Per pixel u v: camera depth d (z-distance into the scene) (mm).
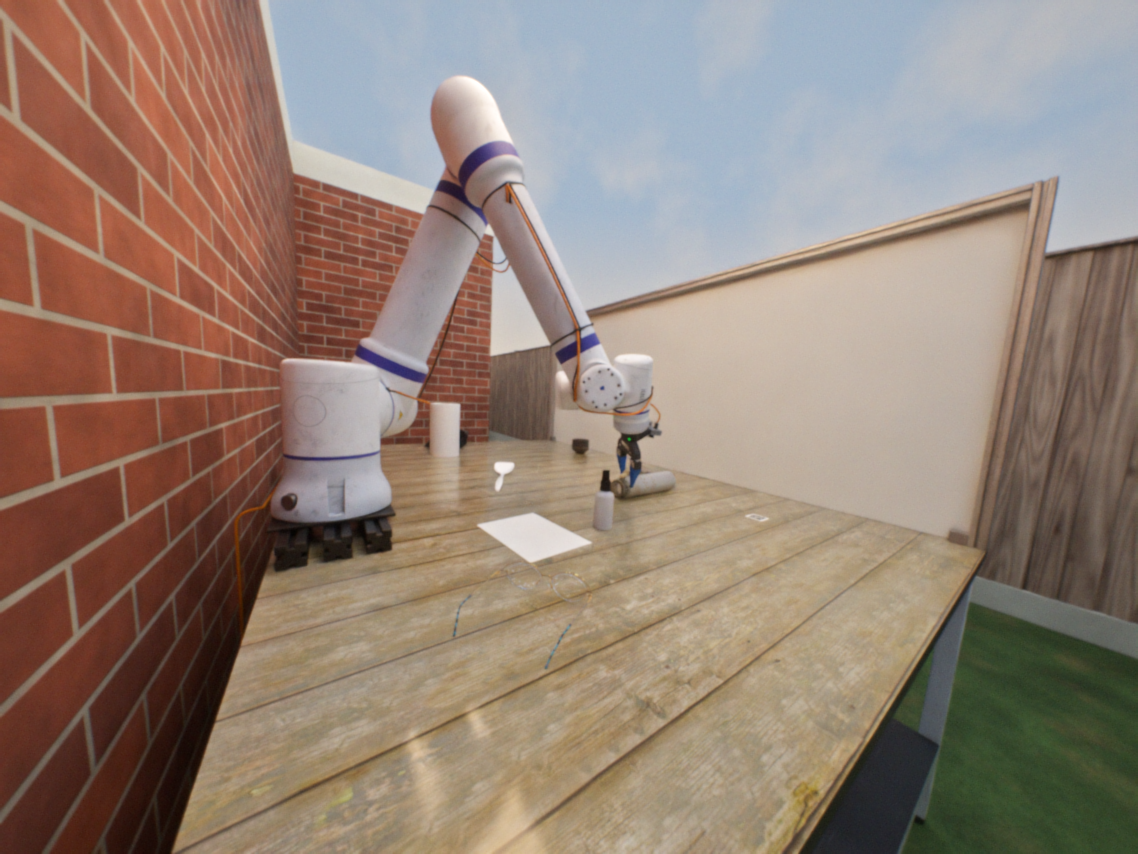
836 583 587
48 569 299
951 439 825
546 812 242
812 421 1063
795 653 413
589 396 707
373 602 468
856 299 968
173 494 531
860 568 648
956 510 820
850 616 494
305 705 313
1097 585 1576
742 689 357
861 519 946
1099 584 1578
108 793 367
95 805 347
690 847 227
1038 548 1716
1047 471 1683
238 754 268
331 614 439
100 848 352
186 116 608
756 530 820
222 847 214
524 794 252
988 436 759
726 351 1288
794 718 326
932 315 846
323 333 2498
